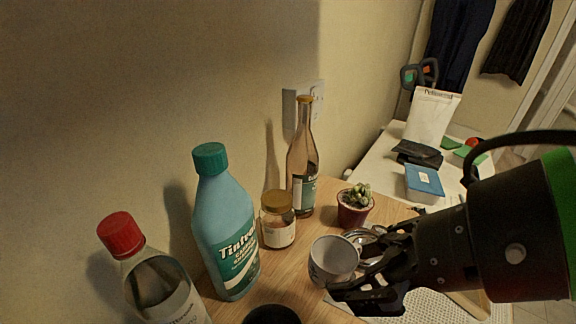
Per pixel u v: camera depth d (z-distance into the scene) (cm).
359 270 38.1
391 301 18.7
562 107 185.6
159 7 17.6
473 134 144.6
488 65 111.6
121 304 30.8
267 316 30.7
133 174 24.8
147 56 19.4
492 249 12.4
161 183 28.8
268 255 47.7
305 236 50.7
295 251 48.2
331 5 40.2
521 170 11.5
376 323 37.8
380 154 87.5
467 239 14.6
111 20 15.2
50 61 13.4
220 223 28.2
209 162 23.5
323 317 39.2
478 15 95.9
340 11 44.1
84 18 13.6
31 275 18.9
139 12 16.6
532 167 10.9
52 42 12.8
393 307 18.9
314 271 28.2
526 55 94.5
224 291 38.4
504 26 93.0
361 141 113.2
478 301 38.6
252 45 29.8
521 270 11.4
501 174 12.9
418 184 64.4
